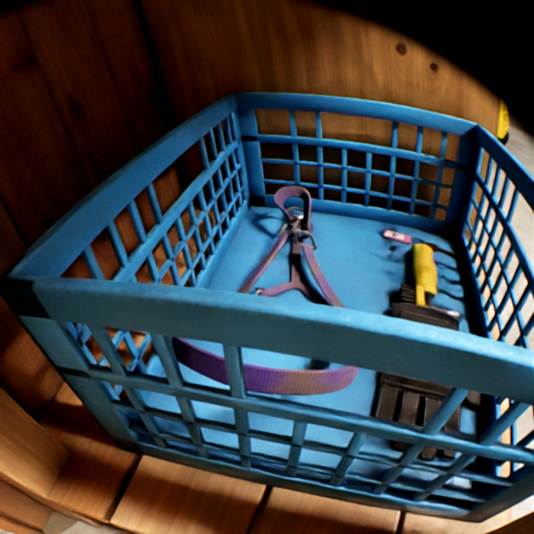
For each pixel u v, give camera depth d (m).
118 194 0.275
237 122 0.474
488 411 0.322
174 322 0.184
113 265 0.525
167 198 0.611
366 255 0.500
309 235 0.507
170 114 0.534
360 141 0.453
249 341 0.177
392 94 0.356
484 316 0.371
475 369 0.134
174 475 0.374
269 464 0.354
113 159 0.450
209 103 0.482
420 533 0.289
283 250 0.532
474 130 0.322
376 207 0.529
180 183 0.638
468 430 0.326
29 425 0.337
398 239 0.507
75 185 0.405
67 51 0.292
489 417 0.317
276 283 0.492
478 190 0.423
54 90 0.311
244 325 0.168
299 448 0.260
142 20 0.363
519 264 0.270
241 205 0.574
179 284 0.431
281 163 0.524
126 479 0.387
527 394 0.129
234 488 0.355
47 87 0.304
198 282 0.480
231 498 0.349
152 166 0.306
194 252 0.574
